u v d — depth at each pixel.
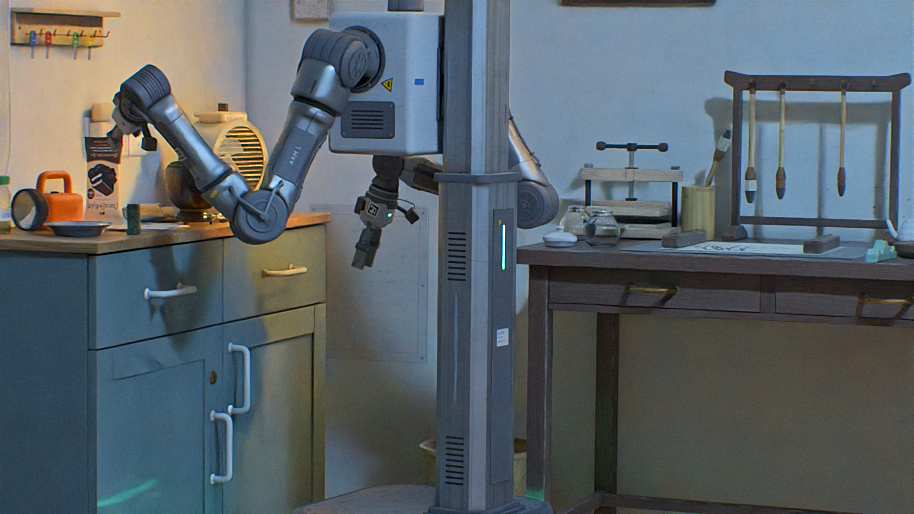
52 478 4.185
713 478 5.079
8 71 4.445
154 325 4.332
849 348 4.947
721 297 4.497
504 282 4.371
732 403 5.051
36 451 4.193
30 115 4.548
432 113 4.345
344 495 4.597
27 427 4.197
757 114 4.985
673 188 4.945
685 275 4.520
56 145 4.643
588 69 5.118
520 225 4.591
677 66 5.043
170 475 4.423
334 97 4.210
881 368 4.925
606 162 5.118
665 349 5.098
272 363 4.831
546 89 5.157
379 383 5.357
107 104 4.758
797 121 4.954
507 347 4.395
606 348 5.068
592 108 5.121
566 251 4.571
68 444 4.167
